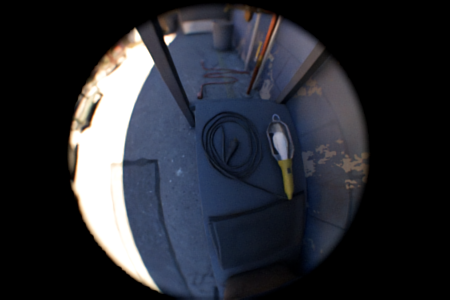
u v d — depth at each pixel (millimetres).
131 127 574
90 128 584
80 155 503
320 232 181
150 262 351
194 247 418
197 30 993
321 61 114
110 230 375
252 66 618
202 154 318
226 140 329
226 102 363
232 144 301
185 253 403
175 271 351
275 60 345
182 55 791
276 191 294
